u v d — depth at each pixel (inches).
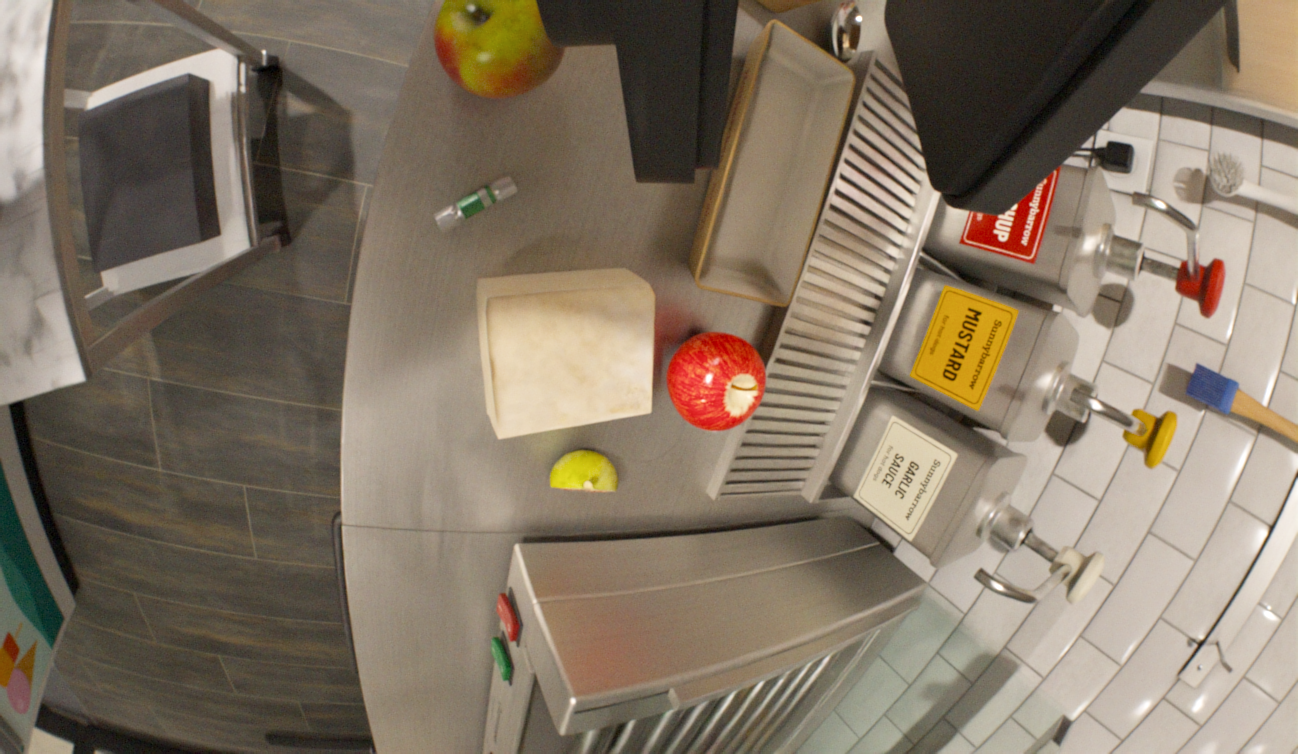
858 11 12.75
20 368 5.82
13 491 14.04
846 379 18.90
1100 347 17.20
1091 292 14.13
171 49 20.46
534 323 10.58
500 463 13.33
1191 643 10.21
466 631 14.96
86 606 25.03
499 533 14.18
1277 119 7.47
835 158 14.71
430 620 14.01
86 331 8.41
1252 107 8.36
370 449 11.16
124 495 28.94
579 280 11.48
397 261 10.01
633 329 11.91
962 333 15.91
